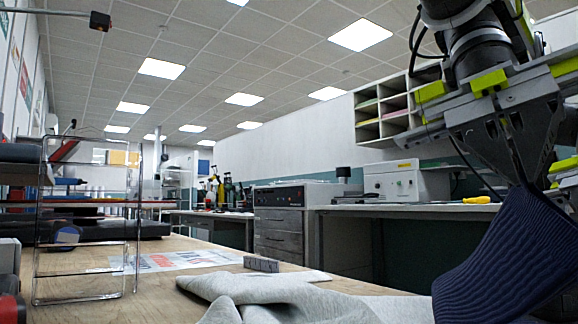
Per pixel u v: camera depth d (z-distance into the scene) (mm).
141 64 4641
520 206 246
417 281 2230
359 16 3471
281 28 3724
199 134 9574
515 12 382
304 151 3401
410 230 2310
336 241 2331
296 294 258
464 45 308
